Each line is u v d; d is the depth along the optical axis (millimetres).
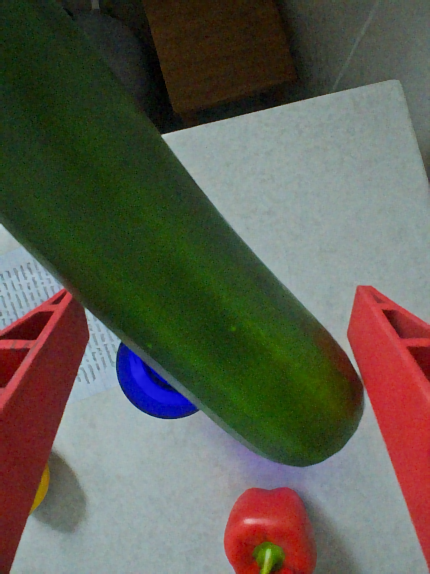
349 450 399
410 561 394
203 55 876
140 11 1058
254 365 95
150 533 403
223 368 95
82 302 102
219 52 875
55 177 84
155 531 403
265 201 410
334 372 100
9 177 83
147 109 1045
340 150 409
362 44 601
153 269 91
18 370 82
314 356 99
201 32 878
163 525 403
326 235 407
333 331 403
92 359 411
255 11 875
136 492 405
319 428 97
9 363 92
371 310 103
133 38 929
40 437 88
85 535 406
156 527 403
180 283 92
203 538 401
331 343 105
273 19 873
